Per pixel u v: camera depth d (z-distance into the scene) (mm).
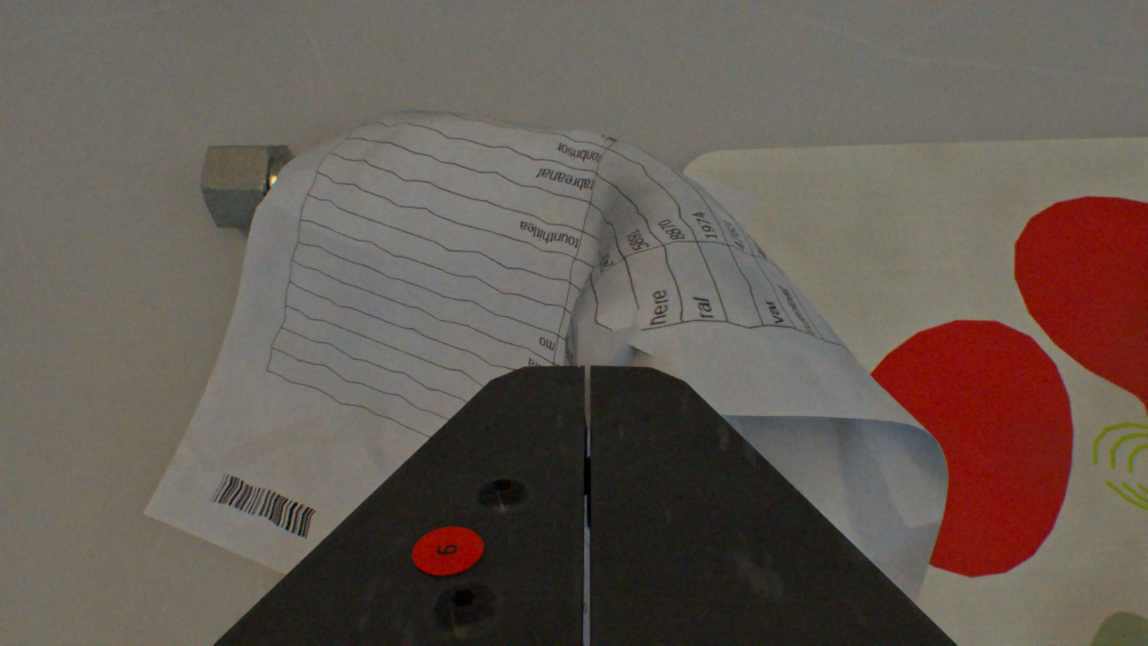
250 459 228
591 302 130
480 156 192
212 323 241
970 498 219
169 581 220
